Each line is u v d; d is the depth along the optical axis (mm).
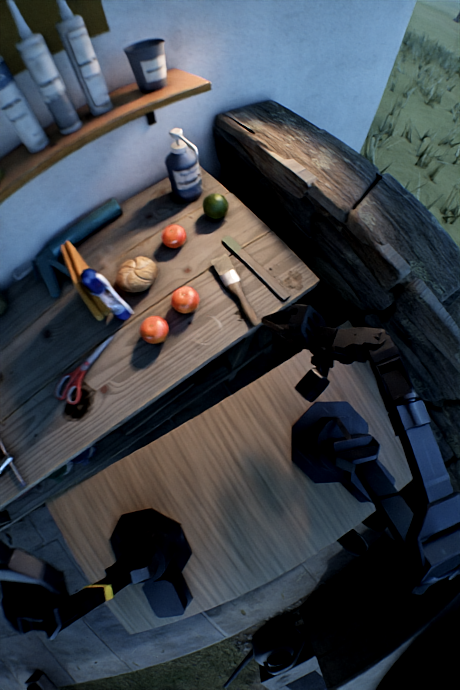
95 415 590
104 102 392
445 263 514
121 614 507
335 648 671
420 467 257
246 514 587
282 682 736
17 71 276
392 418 315
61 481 920
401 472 590
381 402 644
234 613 1056
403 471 591
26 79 304
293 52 554
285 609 1052
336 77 711
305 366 678
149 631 1020
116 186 709
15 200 526
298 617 1030
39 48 221
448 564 184
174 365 615
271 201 756
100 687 847
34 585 195
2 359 638
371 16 459
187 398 1090
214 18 377
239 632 1018
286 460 619
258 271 663
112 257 704
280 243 693
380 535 1138
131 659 946
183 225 721
